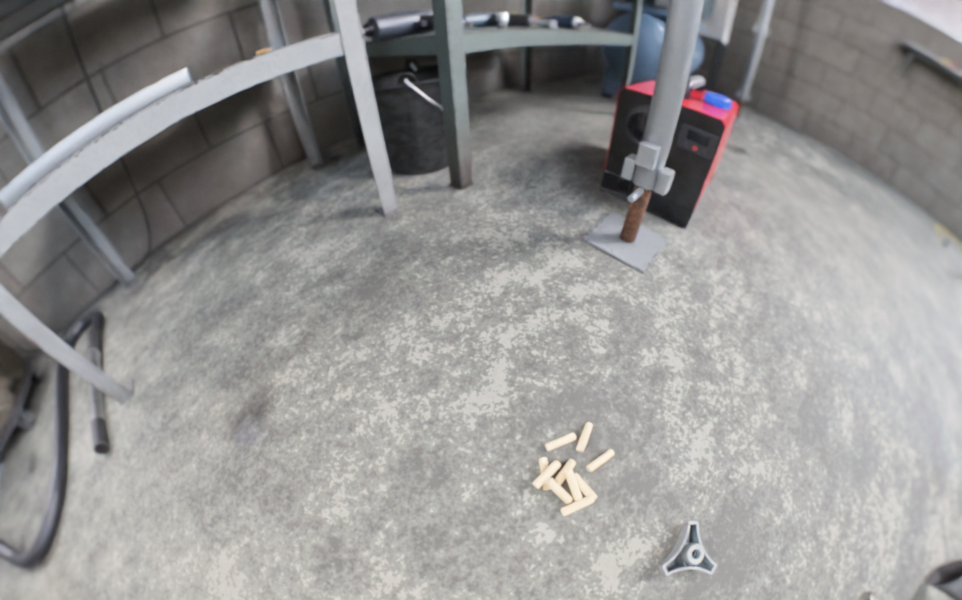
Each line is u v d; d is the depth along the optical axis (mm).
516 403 416
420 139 749
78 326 513
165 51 480
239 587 245
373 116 547
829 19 840
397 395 430
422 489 347
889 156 992
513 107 1253
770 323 464
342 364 466
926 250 617
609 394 413
